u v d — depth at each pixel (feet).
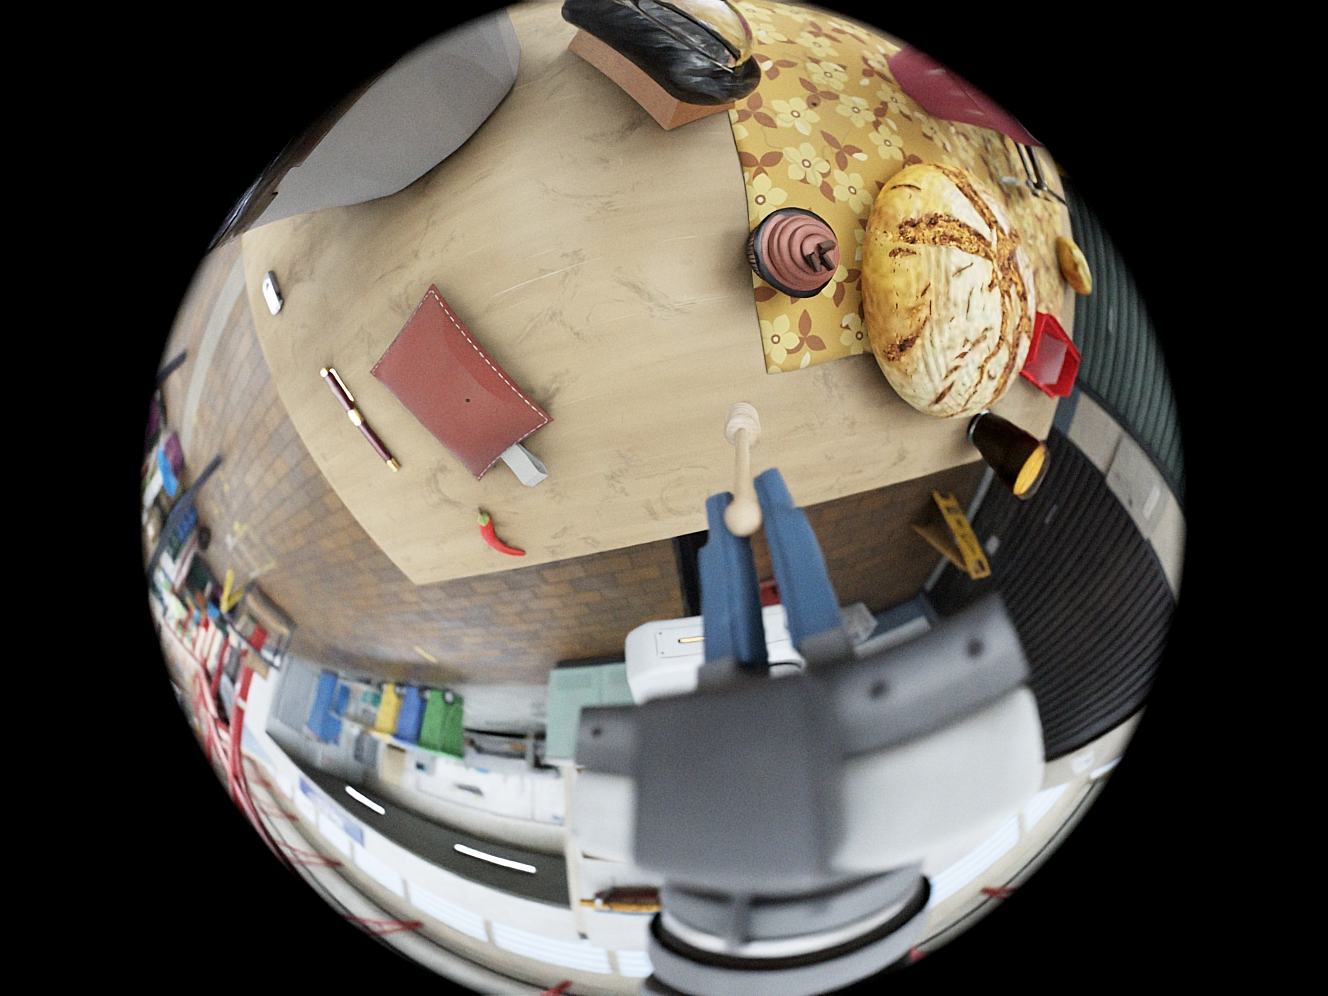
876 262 0.512
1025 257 0.293
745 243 0.586
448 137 0.231
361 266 0.429
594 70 0.213
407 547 1.104
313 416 0.652
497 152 0.350
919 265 0.439
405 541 1.080
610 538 1.171
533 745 15.888
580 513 1.080
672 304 0.683
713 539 0.378
